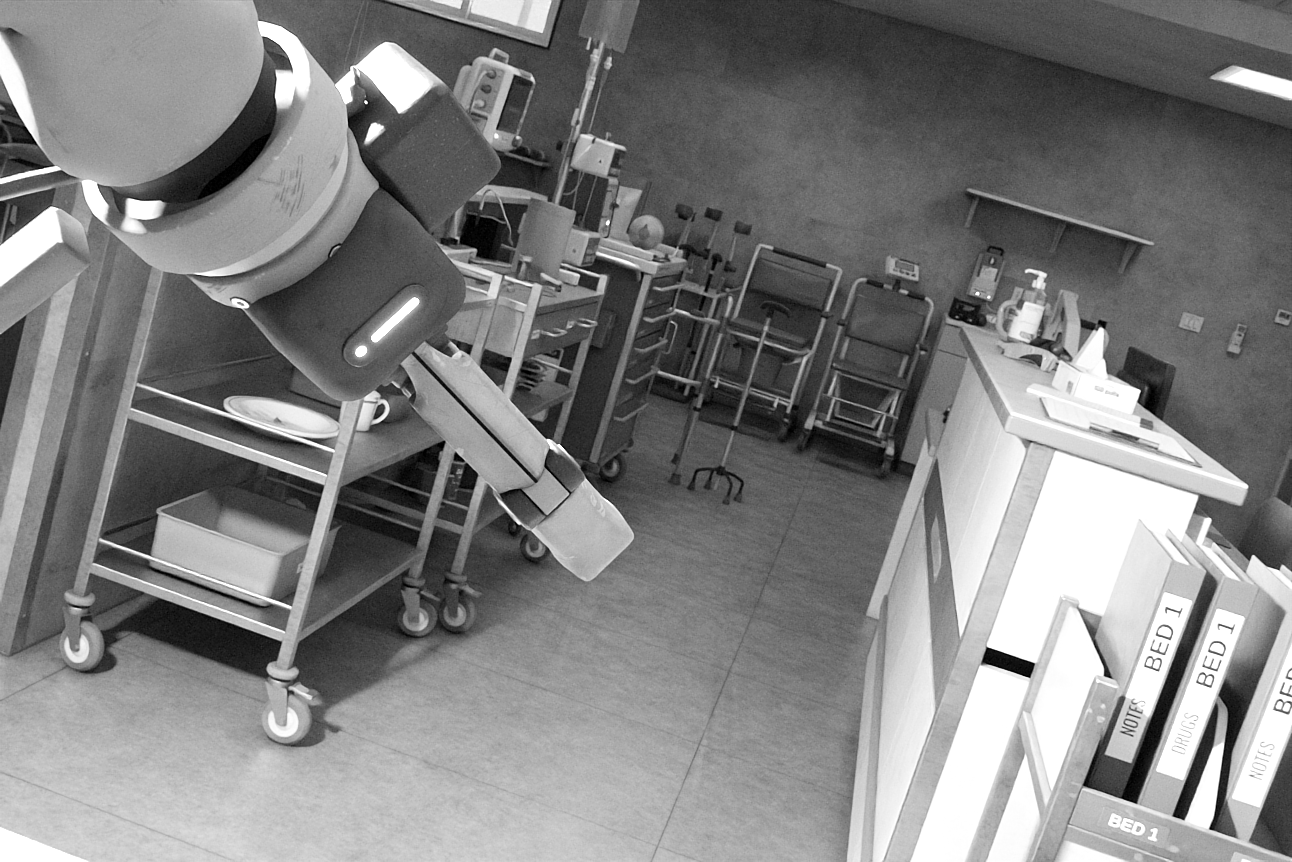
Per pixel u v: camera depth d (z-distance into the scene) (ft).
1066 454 6.991
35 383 9.339
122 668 9.905
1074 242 27.650
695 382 20.376
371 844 8.604
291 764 9.277
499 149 13.937
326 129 0.828
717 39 28.384
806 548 19.179
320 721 9.998
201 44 0.748
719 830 10.157
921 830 7.318
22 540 9.473
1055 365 10.941
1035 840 5.596
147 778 8.593
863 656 15.194
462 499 13.097
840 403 27.761
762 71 28.303
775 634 15.045
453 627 12.361
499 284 11.507
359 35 29.617
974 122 27.722
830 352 28.680
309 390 11.107
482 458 1.008
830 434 28.860
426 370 0.951
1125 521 6.978
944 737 7.240
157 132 0.762
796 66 28.180
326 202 0.851
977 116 27.700
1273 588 5.809
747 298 28.845
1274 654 5.548
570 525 1.081
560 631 13.212
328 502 9.239
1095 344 9.839
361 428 10.562
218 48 0.756
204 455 11.571
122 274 9.456
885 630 12.574
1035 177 27.641
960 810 7.273
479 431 0.992
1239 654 5.962
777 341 26.761
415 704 10.731
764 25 28.199
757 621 15.309
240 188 0.797
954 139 27.821
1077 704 5.852
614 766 10.689
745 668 13.712
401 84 0.897
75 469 9.667
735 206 28.684
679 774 10.889
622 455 19.542
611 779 10.455
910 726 8.270
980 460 9.246
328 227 0.857
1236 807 5.562
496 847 9.005
